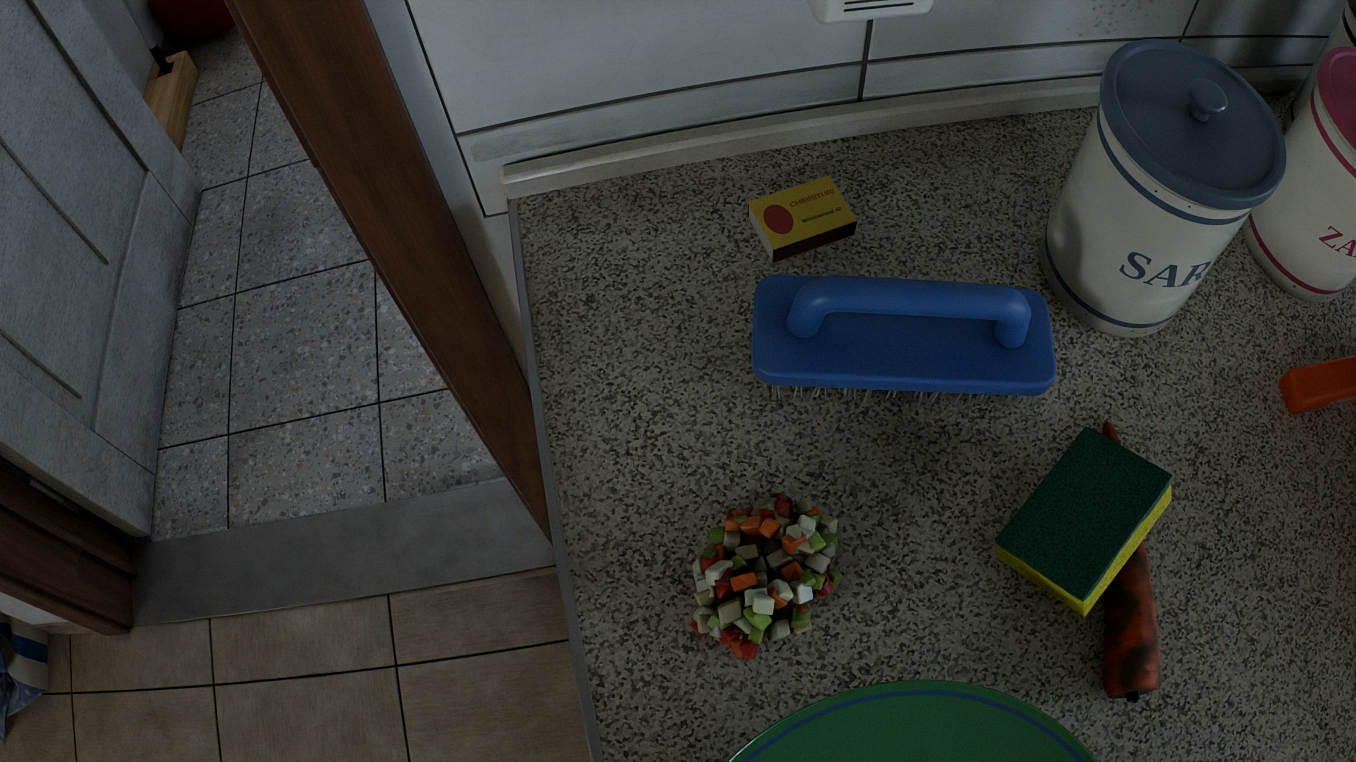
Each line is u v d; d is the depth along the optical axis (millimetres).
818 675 407
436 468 1393
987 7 481
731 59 493
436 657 1255
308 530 1350
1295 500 422
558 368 490
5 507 994
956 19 487
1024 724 355
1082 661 398
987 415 462
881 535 437
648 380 483
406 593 1302
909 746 360
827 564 416
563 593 433
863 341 445
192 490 1397
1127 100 376
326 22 390
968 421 461
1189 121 370
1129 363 470
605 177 541
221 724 1210
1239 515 423
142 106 1444
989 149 543
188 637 1277
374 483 1387
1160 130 367
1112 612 391
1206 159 359
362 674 1246
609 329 499
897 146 547
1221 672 385
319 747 1194
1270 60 549
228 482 1403
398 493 1377
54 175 1155
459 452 1404
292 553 1333
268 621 1288
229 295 1579
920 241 514
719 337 493
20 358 1052
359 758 1186
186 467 1417
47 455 1083
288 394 1470
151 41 1706
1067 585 377
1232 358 466
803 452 460
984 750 355
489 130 507
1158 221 385
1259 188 348
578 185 547
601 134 529
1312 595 396
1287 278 474
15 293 1042
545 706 1216
